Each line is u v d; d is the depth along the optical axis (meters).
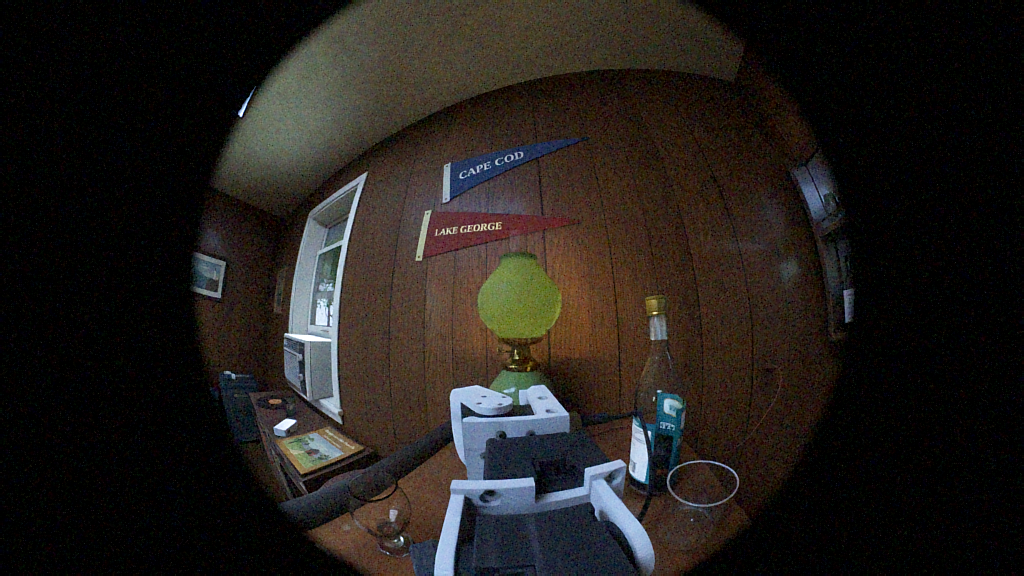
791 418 0.262
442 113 0.901
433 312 0.663
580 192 0.601
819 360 0.252
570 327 0.540
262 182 0.915
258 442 0.651
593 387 0.494
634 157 0.573
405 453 0.280
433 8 0.357
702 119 0.521
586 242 0.569
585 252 0.565
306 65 0.341
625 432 0.380
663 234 0.512
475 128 0.791
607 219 0.564
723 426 0.363
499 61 0.674
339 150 1.003
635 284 0.513
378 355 0.704
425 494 0.205
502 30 0.516
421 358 0.645
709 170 0.494
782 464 0.213
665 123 0.562
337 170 1.179
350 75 0.543
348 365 0.752
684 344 0.449
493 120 0.772
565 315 0.549
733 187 0.461
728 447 0.338
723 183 0.474
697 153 0.513
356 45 0.399
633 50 0.549
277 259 1.408
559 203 0.613
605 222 0.564
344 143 0.963
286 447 0.375
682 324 0.460
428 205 0.763
